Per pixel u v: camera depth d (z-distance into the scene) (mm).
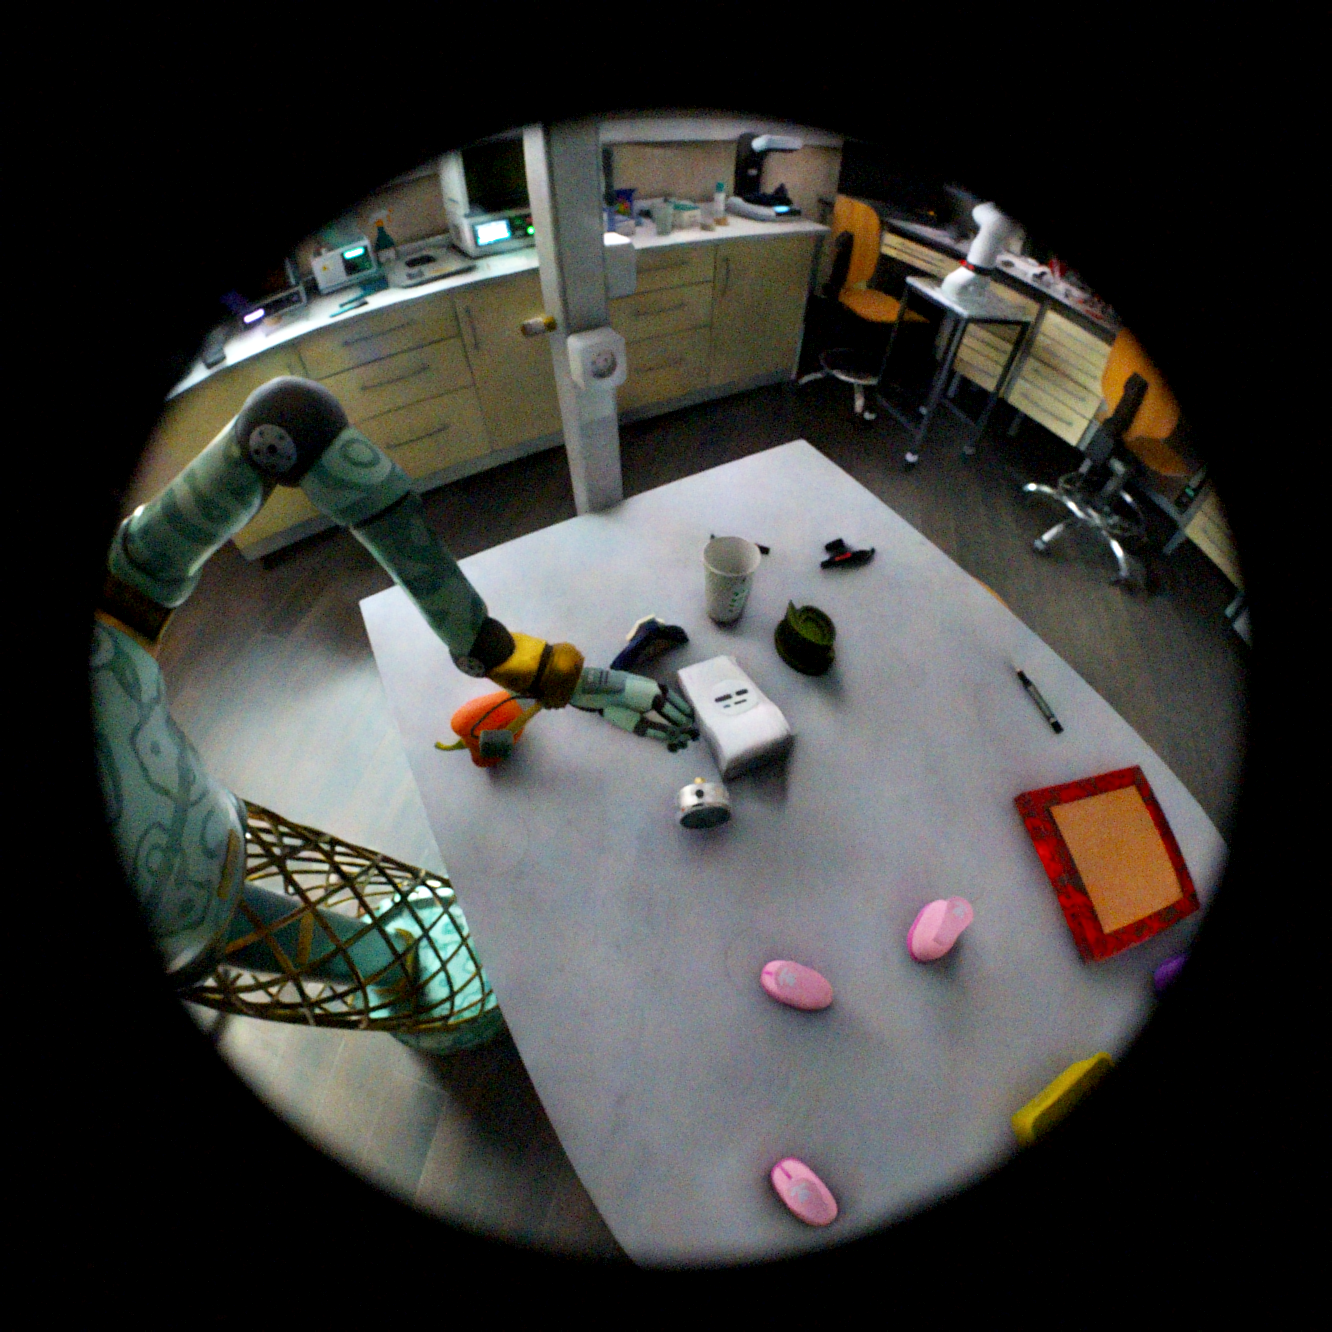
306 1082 1020
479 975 878
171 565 318
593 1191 399
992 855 572
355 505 317
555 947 518
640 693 452
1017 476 2338
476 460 2076
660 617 761
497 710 592
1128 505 2273
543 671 439
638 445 2377
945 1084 446
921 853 574
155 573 314
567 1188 946
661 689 465
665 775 624
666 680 700
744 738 587
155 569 312
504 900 542
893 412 2256
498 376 1853
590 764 631
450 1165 955
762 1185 403
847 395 2695
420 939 721
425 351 1647
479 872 558
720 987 500
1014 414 2688
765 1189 401
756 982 502
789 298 2210
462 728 577
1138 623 1837
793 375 2588
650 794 610
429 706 672
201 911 340
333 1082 1029
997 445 2485
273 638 1737
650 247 1731
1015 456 2438
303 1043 1070
